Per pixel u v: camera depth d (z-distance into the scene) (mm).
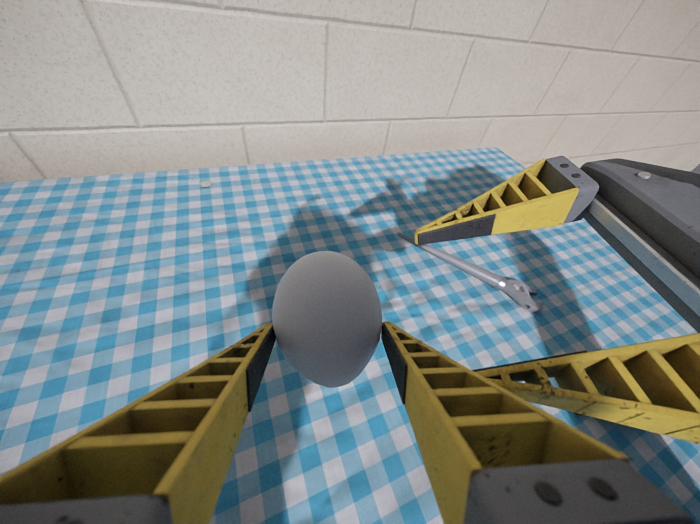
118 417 75
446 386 102
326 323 125
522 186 190
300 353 128
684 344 102
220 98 579
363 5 559
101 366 318
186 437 68
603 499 54
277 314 138
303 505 261
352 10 558
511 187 179
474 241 567
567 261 563
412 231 561
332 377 129
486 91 833
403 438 310
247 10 498
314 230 524
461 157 833
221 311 385
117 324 353
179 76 527
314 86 634
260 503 258
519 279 509
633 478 59
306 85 626
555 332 438
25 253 405
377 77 675
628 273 564
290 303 132
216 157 663
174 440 67
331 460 287
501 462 77
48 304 358
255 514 253
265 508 256
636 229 146
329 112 692
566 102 1008
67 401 291
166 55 499
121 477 66
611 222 157
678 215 130
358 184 654
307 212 557
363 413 321
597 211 166
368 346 134
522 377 117
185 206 521
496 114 916
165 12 460
